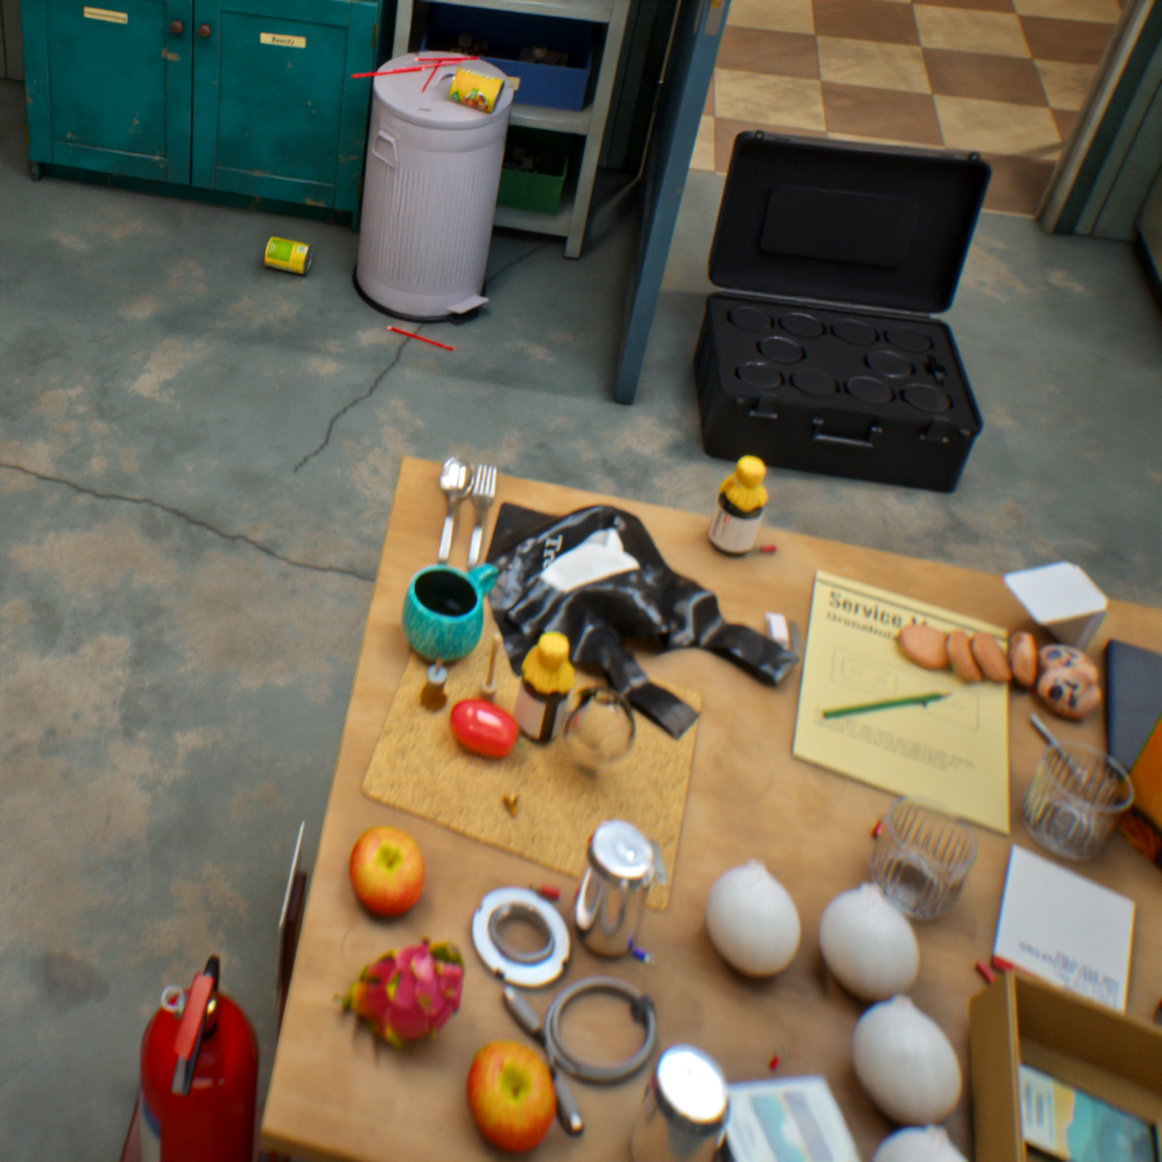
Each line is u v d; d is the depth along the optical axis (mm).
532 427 3413
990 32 4969
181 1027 1811
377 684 1855
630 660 1877
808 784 1769
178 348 3606
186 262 3883
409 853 1617
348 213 4011
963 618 1964
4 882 2518
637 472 3308
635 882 1531
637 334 3365
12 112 4461
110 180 4143
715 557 2037
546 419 3436
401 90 3470
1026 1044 1555
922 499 3273
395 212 3565
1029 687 1892
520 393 3505
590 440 3385
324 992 1560
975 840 1726
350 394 3487
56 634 2917
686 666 1893
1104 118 3873
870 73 4747
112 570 3047
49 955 2425
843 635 1934
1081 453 3404
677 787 1754
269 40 3729
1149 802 1700
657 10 3982
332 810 1719
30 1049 2316
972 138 4449
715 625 1940
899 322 3477
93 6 3799
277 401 3462
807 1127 1453
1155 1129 1489
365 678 1862
